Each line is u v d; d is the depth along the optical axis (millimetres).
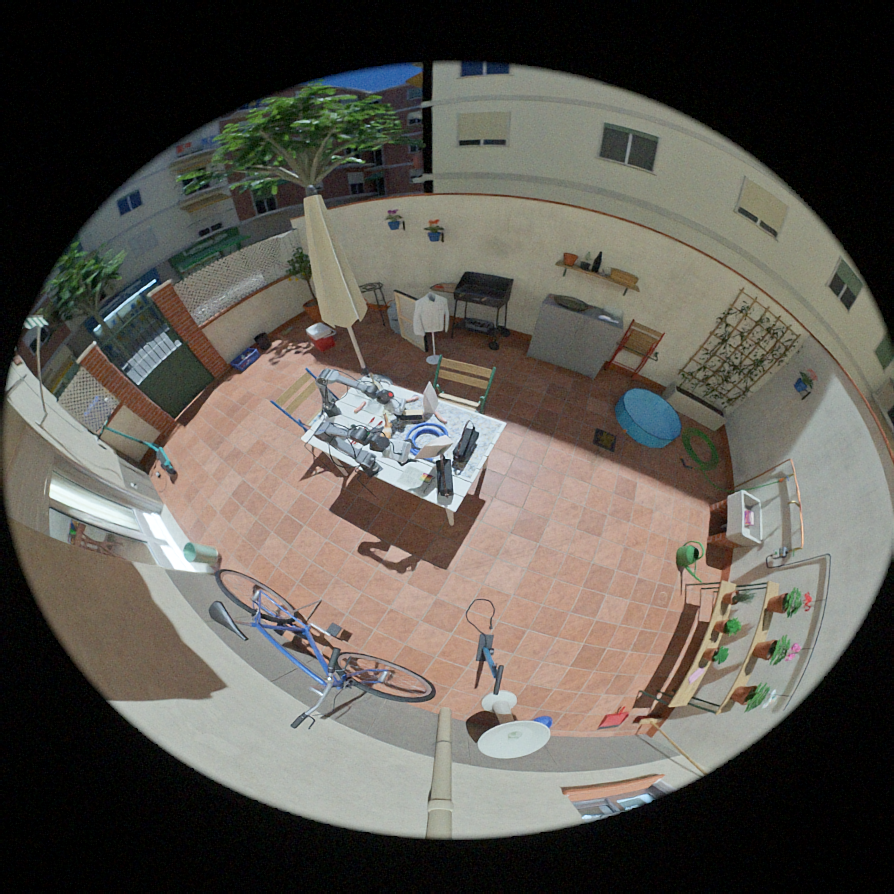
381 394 1317
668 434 2404
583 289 2201
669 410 2440
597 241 1607
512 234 1921
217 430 2385
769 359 1375
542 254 2023
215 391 2776
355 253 2765
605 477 2126
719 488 1949
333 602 1537
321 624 1426
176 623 628
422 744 614
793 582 595
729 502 1601
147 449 2076
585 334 2330
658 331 2148
